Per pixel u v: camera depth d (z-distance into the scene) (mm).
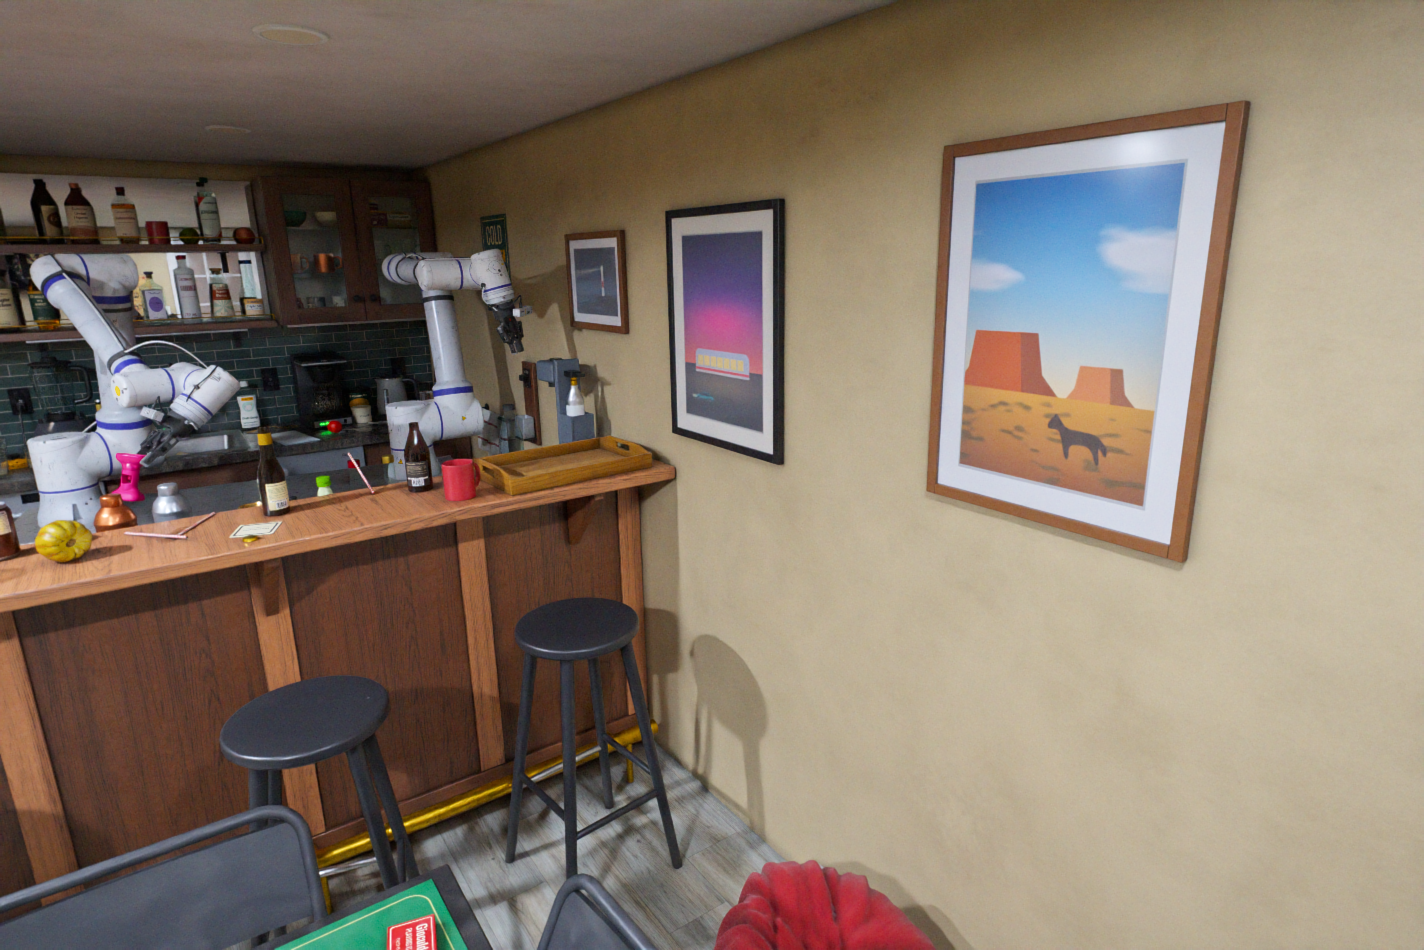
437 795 2449
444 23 1601
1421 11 922
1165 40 1146
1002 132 1378
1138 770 1359
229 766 2102
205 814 2091
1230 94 1091
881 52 1562
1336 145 1005
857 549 1843
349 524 1950
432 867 2294
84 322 2362
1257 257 1095
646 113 2273
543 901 2165
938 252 1503
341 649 2211
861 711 1922
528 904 2156
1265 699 1176
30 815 1860
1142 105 1185
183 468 3315
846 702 1963
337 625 2192
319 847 2267
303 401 3981
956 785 1707
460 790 2492
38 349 3451
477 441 3983
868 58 1590
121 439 2713
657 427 2504
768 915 1638
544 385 3182
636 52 1851
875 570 1806
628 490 2641
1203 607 1228
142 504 2840
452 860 2320
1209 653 1232
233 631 2045
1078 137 1251
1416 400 981
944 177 1465
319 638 2171
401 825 1971
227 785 2108
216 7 1478
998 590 1537
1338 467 1057
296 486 3037
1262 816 1206
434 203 3942
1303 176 1038
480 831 2436
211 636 2018
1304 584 1111
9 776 1822
